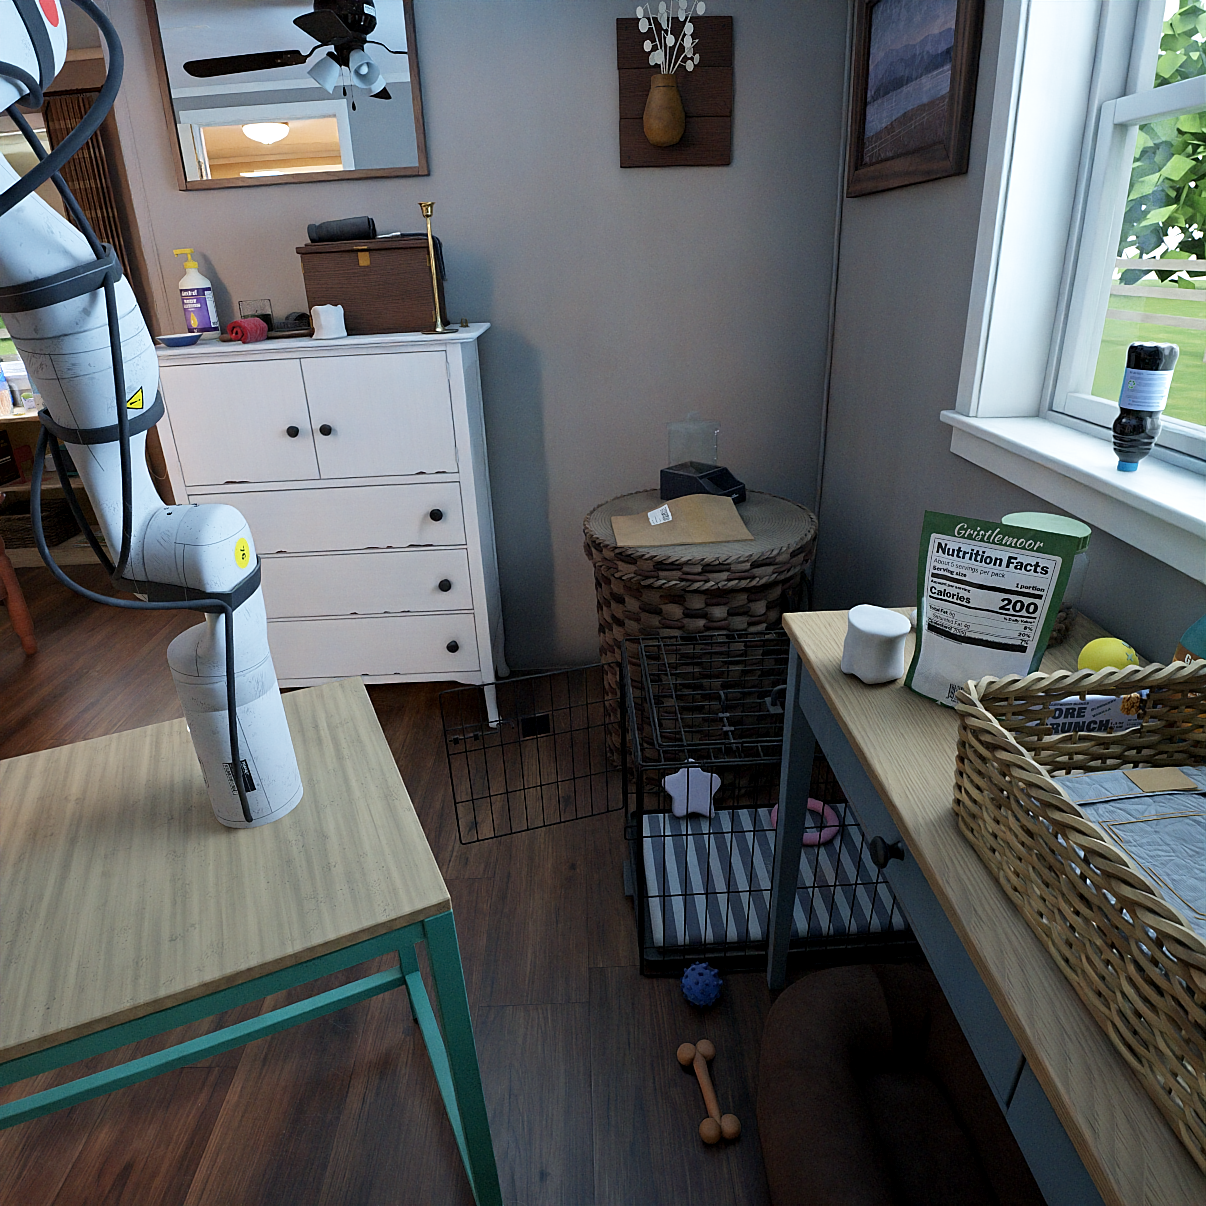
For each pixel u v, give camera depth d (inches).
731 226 77.53
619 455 86.91
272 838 29.79
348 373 69.79
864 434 74.41
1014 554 30.05
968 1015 23.79
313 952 25.03
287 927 25.62
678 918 57.42
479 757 80.57
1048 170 46.32
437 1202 41.18
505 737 83.85
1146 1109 16.94
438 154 73.96
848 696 34.48
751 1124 44.70
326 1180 42.31
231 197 74.74
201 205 74.91
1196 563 33.03
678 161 74.28
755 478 88.51
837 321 80.30
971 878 24.06
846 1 69.58
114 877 27.90
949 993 25.32
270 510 74.80
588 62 71.16
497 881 64.10
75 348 20.86
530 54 70.72
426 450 72.94
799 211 77.12
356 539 76.32
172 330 79.56
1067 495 42.29
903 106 59.90
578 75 71.58
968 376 52.62
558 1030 51.09
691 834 49.58
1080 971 19.80
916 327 61.50
